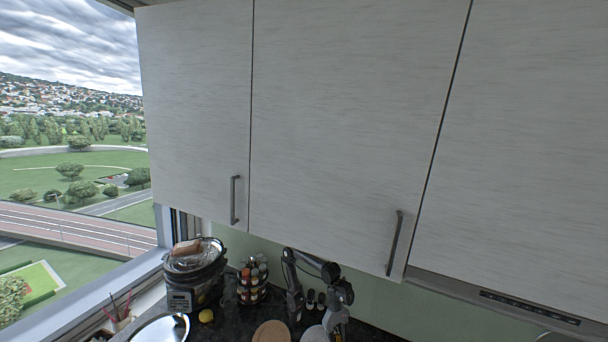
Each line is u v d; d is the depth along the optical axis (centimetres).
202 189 80.8
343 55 52.4
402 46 47.4
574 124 39.7
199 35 67.2
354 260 62.6
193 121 75.5
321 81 55.7
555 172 42.1
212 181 78.0
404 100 49.4
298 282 103.2
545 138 41.6
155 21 72.9
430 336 92.4
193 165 80.0
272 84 61.2
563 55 38.5
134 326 90.5
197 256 105.2
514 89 41.9
